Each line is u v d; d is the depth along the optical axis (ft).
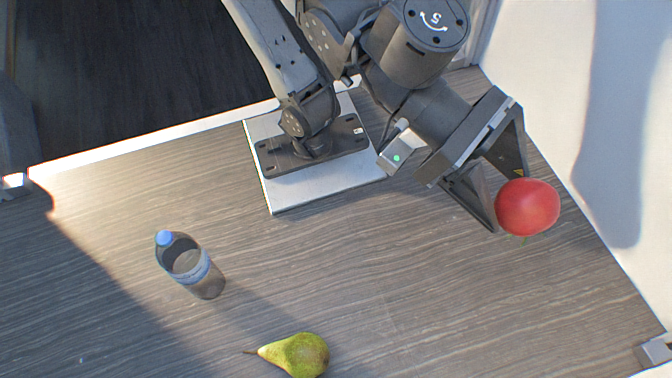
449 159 1.261
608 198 2.019
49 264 2.154
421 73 1.185
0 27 7.410
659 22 1.513
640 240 1.911
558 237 2.164
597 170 2.031
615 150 1.887
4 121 5.391
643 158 1.758
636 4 1.576
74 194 2.351
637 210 1.874
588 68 1.889
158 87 6.646
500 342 1.924
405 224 2.218
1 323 2.015
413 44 1.093
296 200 2.263
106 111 6.433
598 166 2.016
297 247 2.169
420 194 2.302
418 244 2.162
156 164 2.435
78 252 2.183
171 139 2.532
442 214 2.241
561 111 2.143
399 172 2.373
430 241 2.169
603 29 1.749
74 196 2.345
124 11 7.543
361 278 2.083
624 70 1.714
